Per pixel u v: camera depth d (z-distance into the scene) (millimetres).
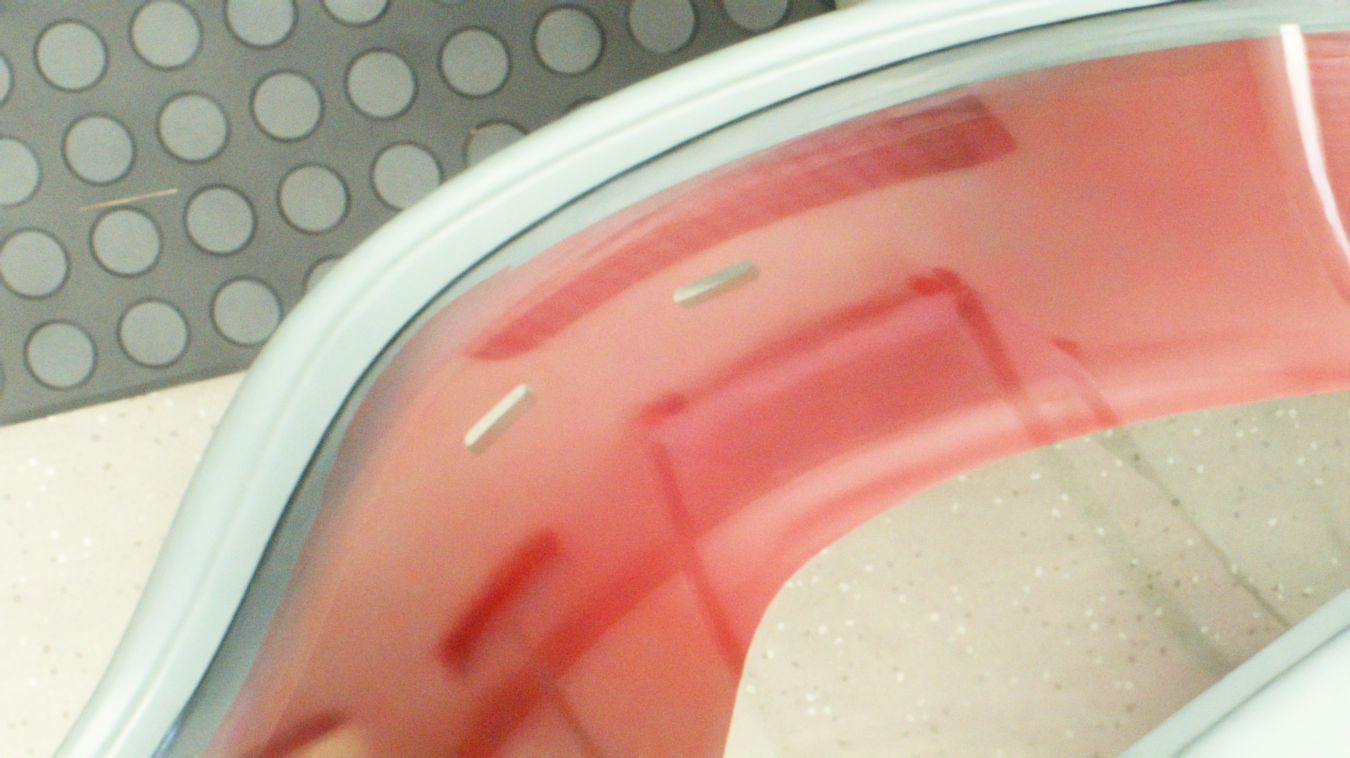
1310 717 130
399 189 1121
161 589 164
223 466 168
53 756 162
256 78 1110
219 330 1127
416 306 176
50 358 1125
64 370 1126
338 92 1113
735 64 179
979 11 179
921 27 179
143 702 162
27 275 1118
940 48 180
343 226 1122
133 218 1117
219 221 1119
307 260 1124
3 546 1146
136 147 1112
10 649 1153
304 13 1107
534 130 1120
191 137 1113
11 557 1147
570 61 1116
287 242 1122
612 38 1116
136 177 1114
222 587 165
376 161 1119
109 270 1120
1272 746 130
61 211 1115
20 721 1158
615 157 178
